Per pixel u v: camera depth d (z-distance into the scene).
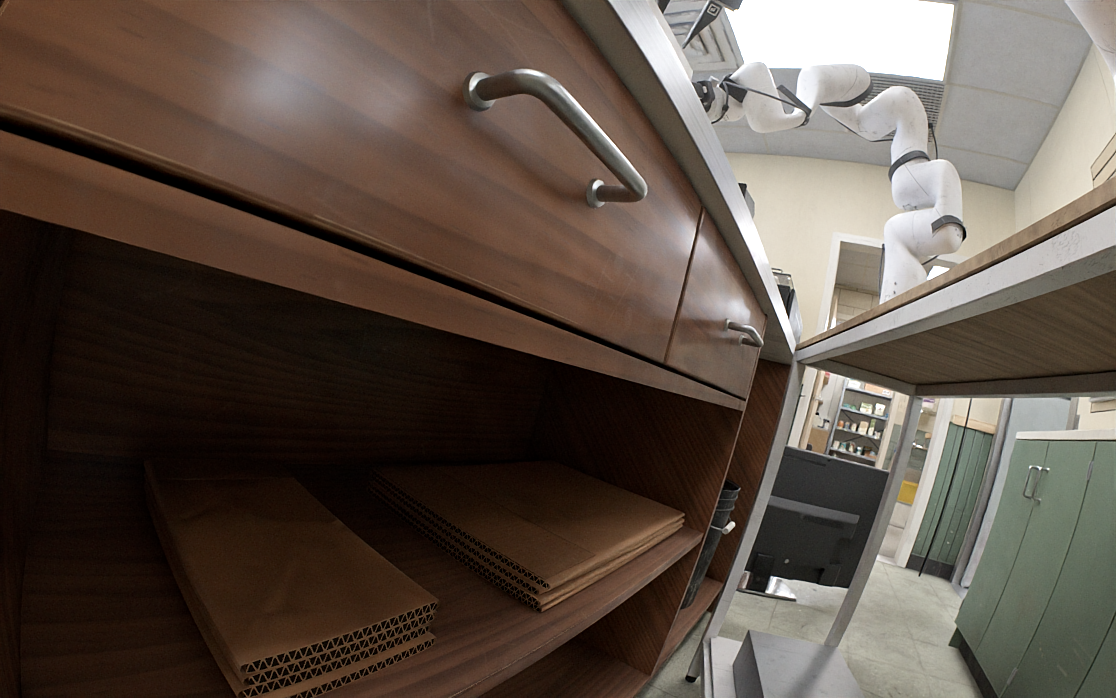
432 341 0.707
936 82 1.597
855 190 2.662
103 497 0.247
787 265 2.876
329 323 0.545
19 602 0.096
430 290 0.167
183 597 0.204
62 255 0.212
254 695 0.158
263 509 0.308
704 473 0.785
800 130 2.585
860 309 4.454
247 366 0.456
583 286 0.256
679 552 0.643
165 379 0.367
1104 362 0.282
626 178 0.204
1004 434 1.899
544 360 0.977
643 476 0.846
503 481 0.662
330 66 0.107
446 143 0.155
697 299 0.426
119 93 0.059
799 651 0.720
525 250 0.208
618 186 0.231
